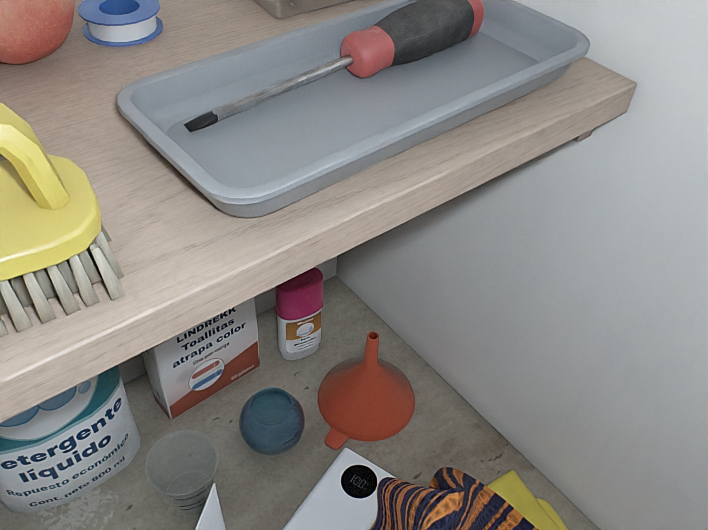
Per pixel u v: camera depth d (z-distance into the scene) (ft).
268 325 2.680
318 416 2.389
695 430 1.668
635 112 1.444
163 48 1.413
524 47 1.451
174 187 1.082
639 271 1.608
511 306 2.046
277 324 2.456
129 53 1.391
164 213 1.035
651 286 1.598
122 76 1.323
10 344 0.842
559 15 1.496
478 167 1.199
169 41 1.436
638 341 1.699
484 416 2.420
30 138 0.789
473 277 2.138
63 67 1.338
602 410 1.910
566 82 1.388
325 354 2.589
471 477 2.204
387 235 2.446
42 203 0.839
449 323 2.356
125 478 2.187
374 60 1.291
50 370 0.841
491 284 2.080
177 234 1.002
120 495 2.145
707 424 1.631
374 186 1.107
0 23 1.190
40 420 1.824
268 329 2.665
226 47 1.428
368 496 2.125
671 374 1.657
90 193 0.872
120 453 2.145
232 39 1.456
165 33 1.462
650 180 1.483
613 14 1.392
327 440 2.313
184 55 1.395
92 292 0.879
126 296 0.909
